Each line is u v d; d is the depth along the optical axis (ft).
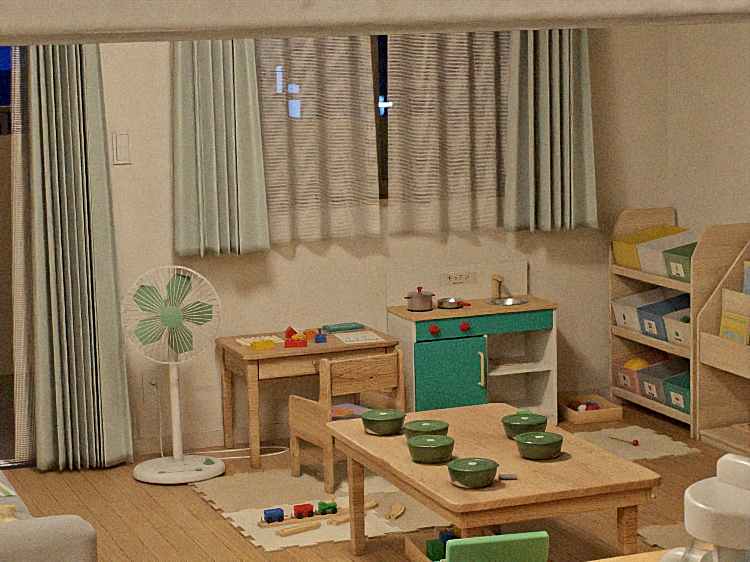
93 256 20.615
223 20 0.994
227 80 21.016
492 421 17.348
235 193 21.140
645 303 23.662
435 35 22.192
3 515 14.389
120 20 0.973
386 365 19.878
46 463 20.902
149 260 21.492
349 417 19.998
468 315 22.050
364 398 20.738
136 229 21.384
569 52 22.540
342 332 21.974
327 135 22.000
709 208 22.996
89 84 20.391
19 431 21.130
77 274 20.598
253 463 20.923
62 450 20.895
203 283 21.774
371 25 1.095
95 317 20.719
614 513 18.732
